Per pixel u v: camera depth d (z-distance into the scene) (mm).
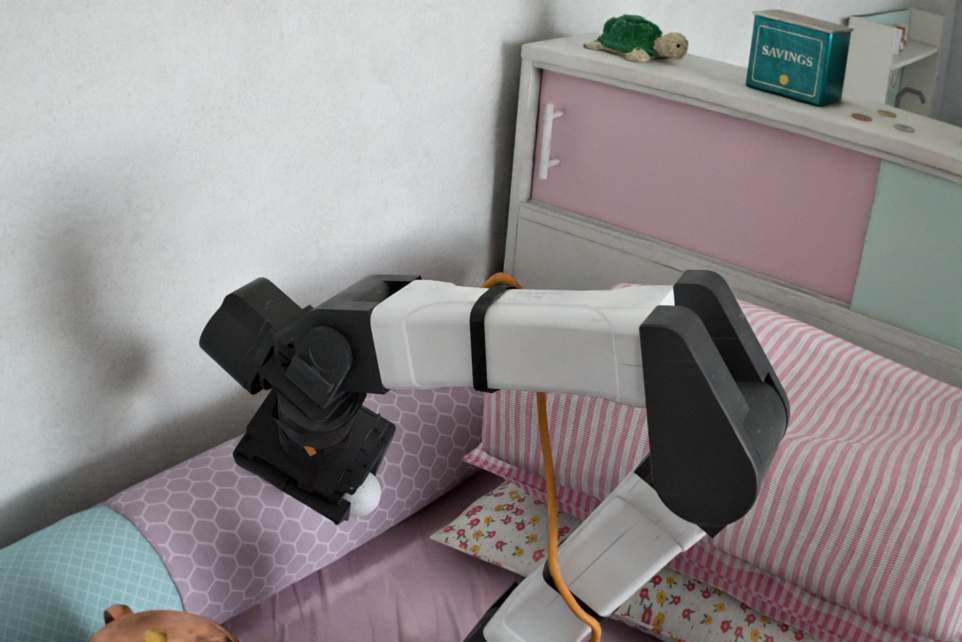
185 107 894
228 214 982
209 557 840
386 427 820
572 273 1303
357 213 1140
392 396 1048
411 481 1016
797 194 1103
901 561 690
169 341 969
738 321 589
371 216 1162
